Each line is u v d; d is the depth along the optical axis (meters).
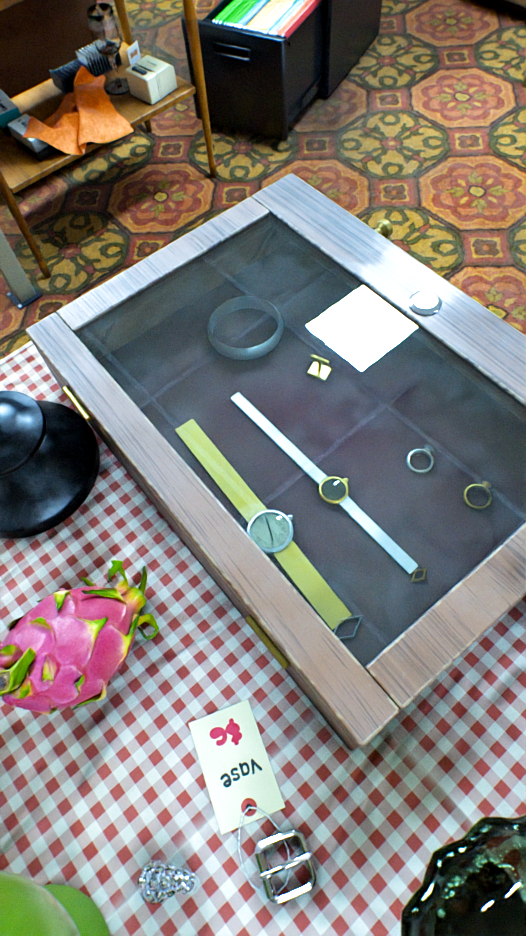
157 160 1.904
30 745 0.397
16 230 1.793
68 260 1.709
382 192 1.741
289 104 1.821
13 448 0.433
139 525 0.470
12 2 1.187
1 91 1.548
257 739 0.387
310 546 0.433
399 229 1.659
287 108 1.821
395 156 1.816
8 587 0.454
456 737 0.379
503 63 2.005
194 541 0.374
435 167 1.776
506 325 0.435
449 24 2.150
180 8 2.372
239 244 0.522
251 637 0.420
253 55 1.662
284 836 0.356
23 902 0.252
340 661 0.330
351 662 0.330
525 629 0.408
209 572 0.426
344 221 0.503
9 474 0.456
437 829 0.356
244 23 1.706
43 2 1.625
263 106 1.777
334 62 1.913
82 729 0.400
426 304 0.446
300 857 0.347
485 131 1.839
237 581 0.358
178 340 0.539
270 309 0.538
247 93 1.769
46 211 1.825
